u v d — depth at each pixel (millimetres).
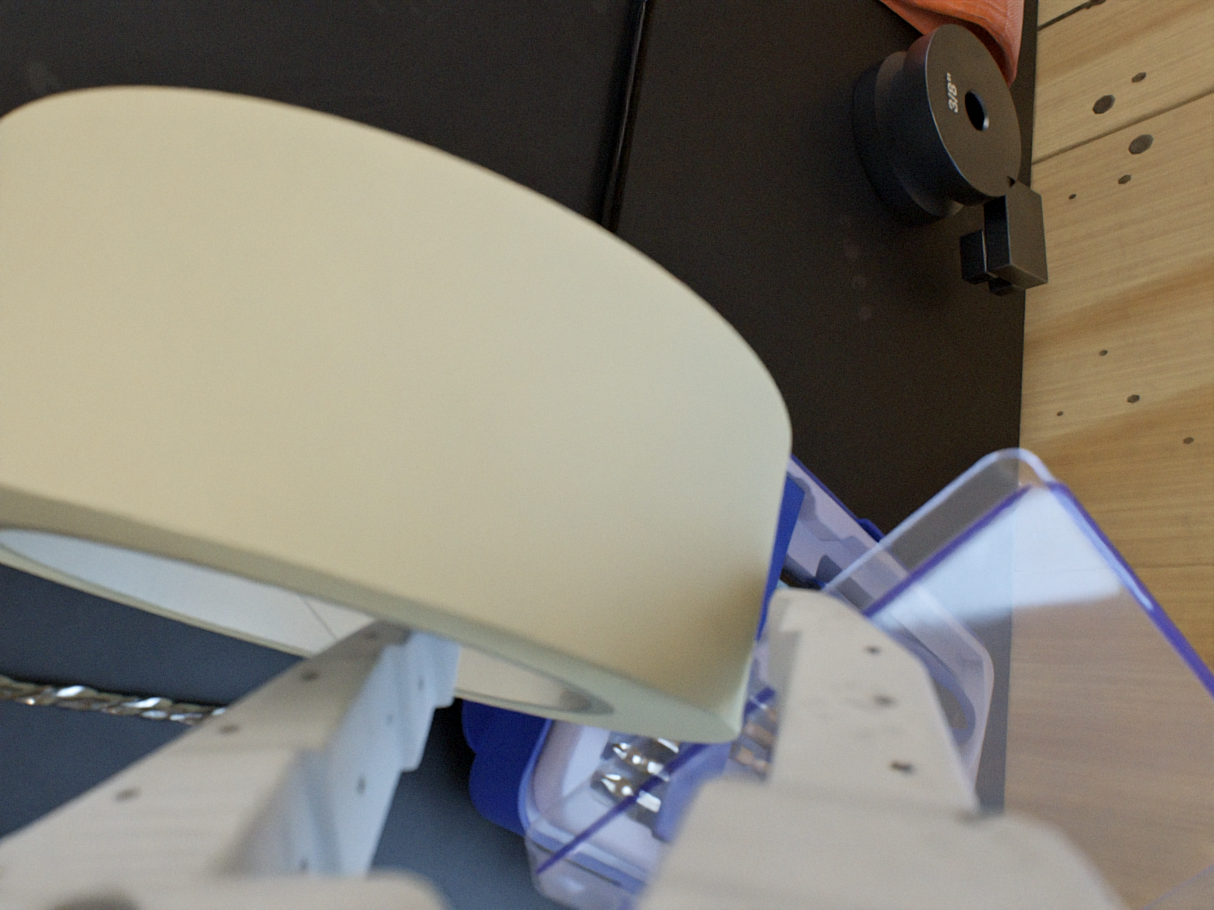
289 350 68
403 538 67
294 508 65
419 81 205
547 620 71
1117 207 379
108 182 74
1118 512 334
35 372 67
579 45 238
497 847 190
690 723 103
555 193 226
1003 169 320
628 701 97
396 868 176
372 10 200
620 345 80
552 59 232
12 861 55
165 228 71
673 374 84
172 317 68
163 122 76
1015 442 359
